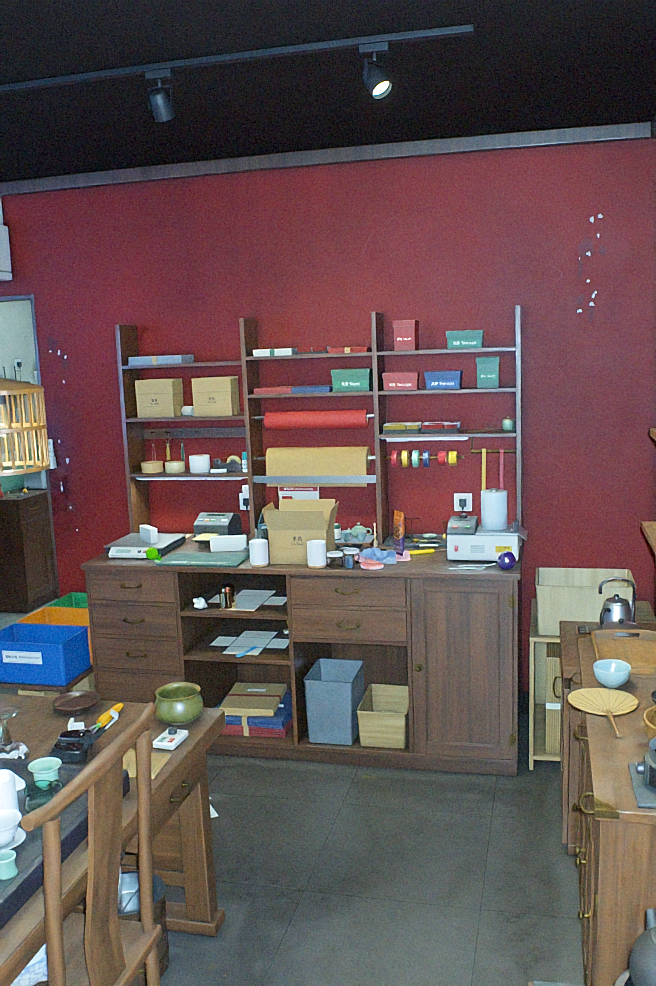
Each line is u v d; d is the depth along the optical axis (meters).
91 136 3.663
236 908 2.907
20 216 4.540
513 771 3.733
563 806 3.110
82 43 2.554
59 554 4.822
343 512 4.401
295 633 3.826
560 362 4.037
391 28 2.545
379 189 4.094
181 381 4.430
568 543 4.167
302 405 4.358
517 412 3.923
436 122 3.673
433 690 3.731
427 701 3.742
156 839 2.791
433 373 4.027
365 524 4.385
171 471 4.406
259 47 2.666
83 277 4.514
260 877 3.079
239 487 4.508
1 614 6.417
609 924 1.883
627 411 4.004
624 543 4.106
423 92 3.221
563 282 3.974
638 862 1.845
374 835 3.322
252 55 2.689
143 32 2.492
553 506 4.155
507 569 3.611
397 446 4.281
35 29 2.421
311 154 4.095
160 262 4.404
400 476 4.303
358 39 2.608
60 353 4.617
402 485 4.308
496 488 3.810
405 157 4.020
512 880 3.000
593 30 2.604
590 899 2.164
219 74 2.914
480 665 3.664
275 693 4.202
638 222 3.857
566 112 3.566
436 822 3.396
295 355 4.116
